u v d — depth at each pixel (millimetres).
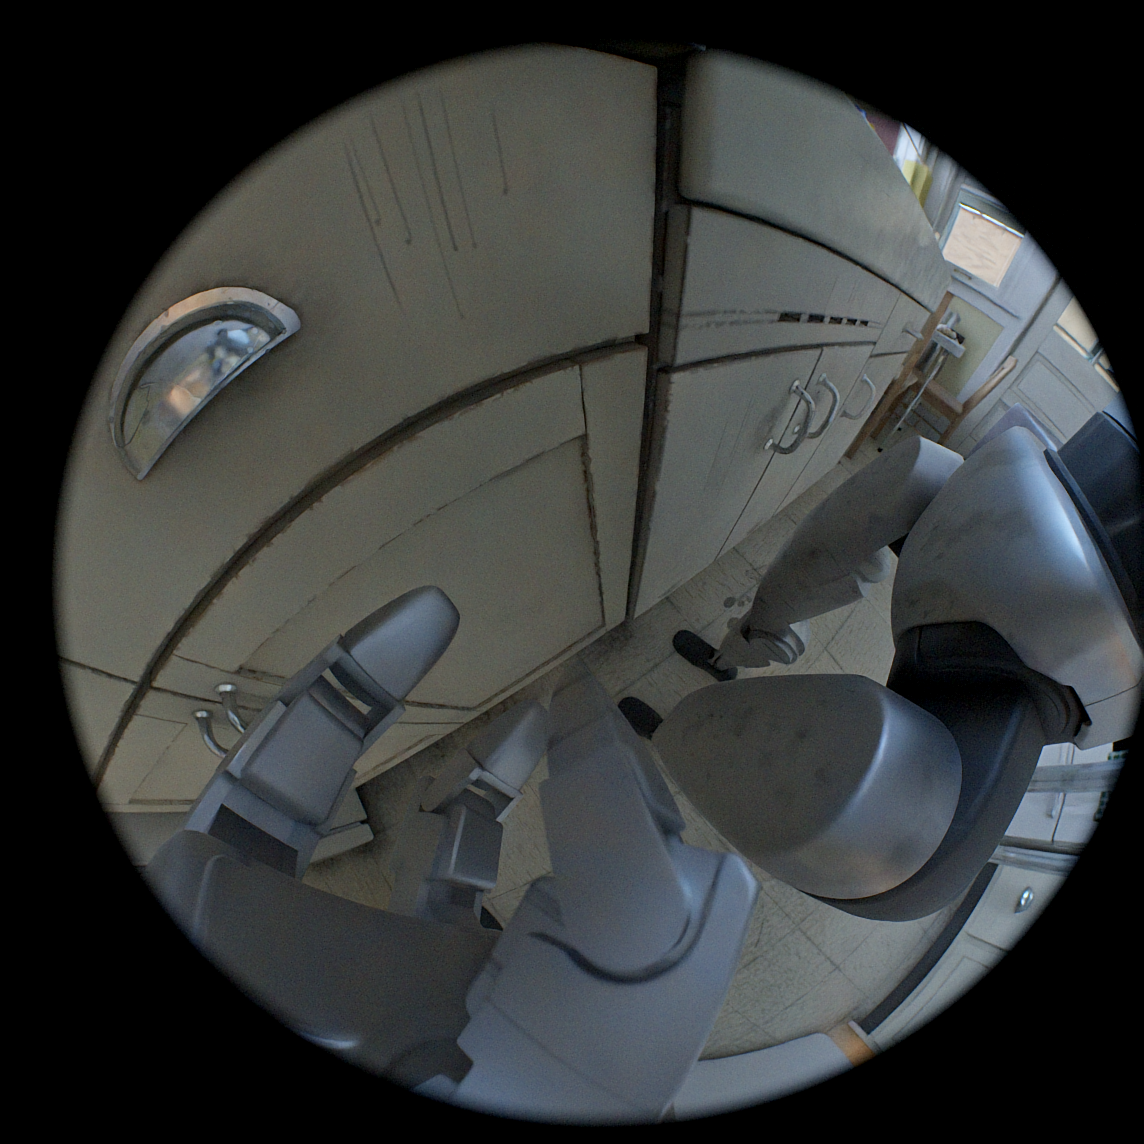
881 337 292
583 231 79
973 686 55
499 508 211
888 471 149
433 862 50
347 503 121
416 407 111
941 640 67
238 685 124
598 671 747
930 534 87
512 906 458
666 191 73
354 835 435
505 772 82
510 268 82
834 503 206
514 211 60
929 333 476
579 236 81
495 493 197
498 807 84
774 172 52
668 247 103
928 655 73
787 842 60
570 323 120
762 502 603
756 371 219
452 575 233
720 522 517
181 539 56
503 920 435
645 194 69
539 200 60
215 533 71
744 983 298
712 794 104
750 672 723
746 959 343
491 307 94
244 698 134
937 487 116
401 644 63
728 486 403
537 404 153
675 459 266
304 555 120
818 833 54
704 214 80
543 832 561
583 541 322
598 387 166
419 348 91
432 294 75
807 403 272
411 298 71
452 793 71
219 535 73
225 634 100
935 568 77
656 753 646
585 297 111
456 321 90
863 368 354
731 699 150
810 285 148
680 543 468
